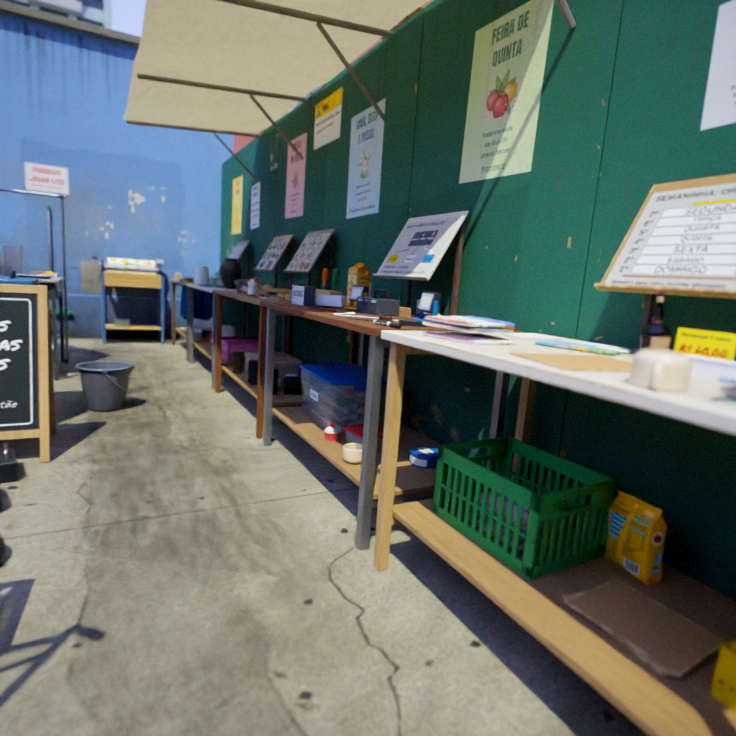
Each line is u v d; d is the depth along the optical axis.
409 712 1.084
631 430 1.516
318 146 3.573
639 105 1.473
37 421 2.268
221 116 4.172
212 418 3.124
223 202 6.255
